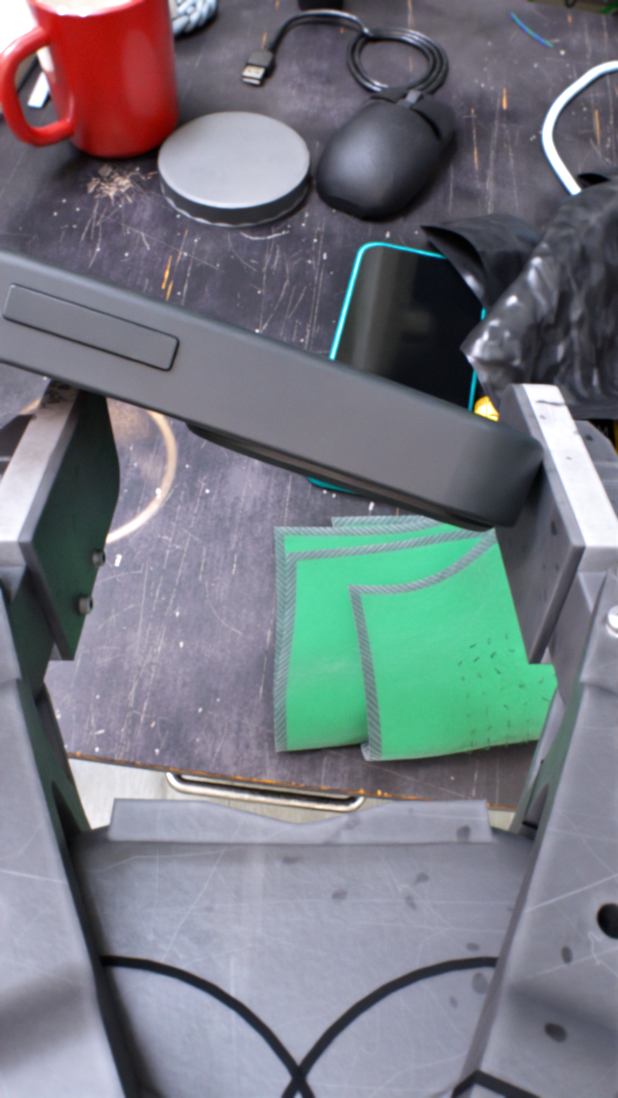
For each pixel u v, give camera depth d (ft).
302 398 0.251
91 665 1.002
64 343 0.238
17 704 0.187
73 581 0.311
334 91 1.510
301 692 0.926
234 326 0.244
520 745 0.986
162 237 1.315
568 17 1.687
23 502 0.274
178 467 1.127
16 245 1.295
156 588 1.050
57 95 1.278
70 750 0.956
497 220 1.298
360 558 1.056
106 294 0.235
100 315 0.235
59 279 0.233
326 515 1.107
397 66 1.559
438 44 1.582
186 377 0.245
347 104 1.494
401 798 0.966
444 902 0.172
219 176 1.317
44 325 0.234
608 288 1.147
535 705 0.888
